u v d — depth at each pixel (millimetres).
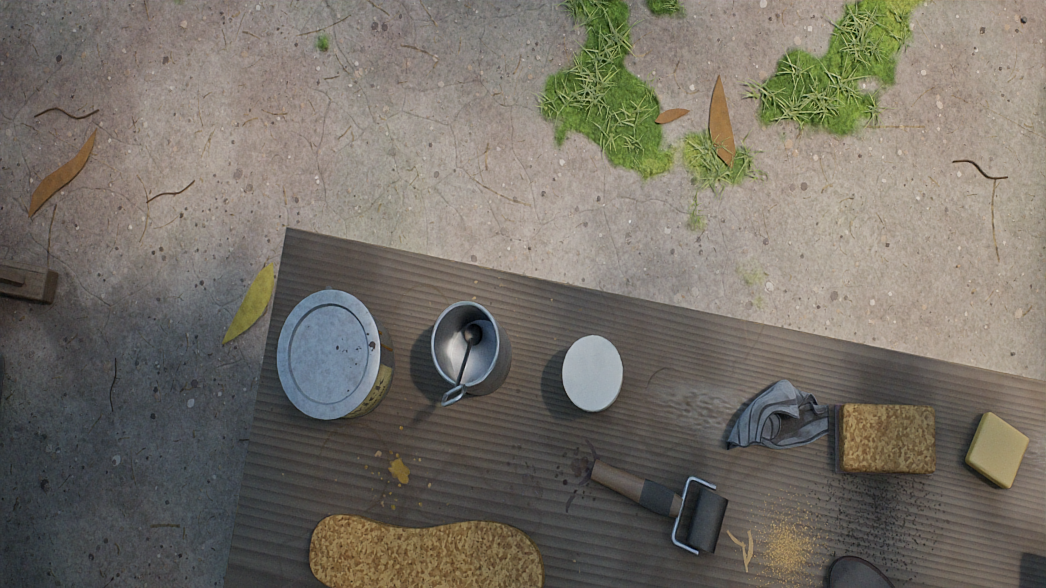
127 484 1925
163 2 2037
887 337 1943
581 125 1998
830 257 1962
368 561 1105
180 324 1960
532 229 1975
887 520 1135
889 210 1972
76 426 1939
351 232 1978
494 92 2008
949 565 1128
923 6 2020
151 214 1986
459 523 1109
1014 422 1146
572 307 1166
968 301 1950
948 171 1980
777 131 1993
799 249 1965
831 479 1140
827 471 1142
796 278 1958
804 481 1140
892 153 1985
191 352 1953
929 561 1129
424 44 2021
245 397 1942
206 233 1980
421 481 1145
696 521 1110
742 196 1978
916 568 1128
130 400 1944
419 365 1160
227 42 2025
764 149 1989
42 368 1953
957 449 1143
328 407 1067
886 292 1953
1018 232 1965
